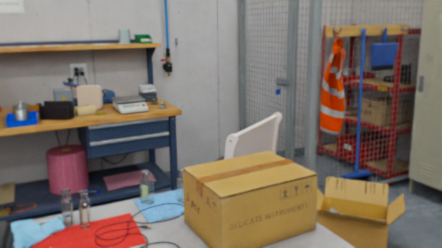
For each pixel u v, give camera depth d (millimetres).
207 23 3886
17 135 3324
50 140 3446
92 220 1557
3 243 1082
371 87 3881
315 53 3035
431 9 3237
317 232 1443
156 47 3705
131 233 1436
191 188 1426
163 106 3146
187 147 4035
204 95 4013
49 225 1511
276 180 1353
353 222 2613
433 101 3309
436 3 3192
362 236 2608
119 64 3584
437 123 3296
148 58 3596
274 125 3102
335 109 3112
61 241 1398
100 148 2900
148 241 1398
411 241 2849
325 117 3093
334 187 2954
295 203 1387
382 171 3871
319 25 3019
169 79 3817
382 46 3183
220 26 3953
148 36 3481
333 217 2658
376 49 3166
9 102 3253
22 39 3212
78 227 1497
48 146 3448
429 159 3399
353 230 2623
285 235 1390
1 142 3280
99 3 3419
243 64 4041
